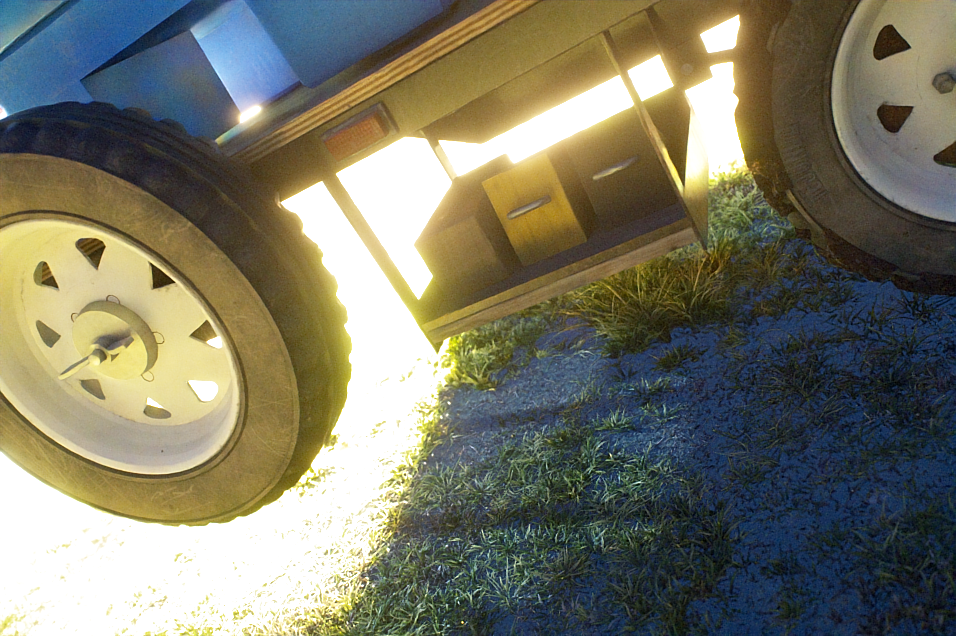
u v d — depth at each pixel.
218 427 0.983
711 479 0.991
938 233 0.952
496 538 1.109
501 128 1.181
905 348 1.005
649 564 0.919
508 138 3.117
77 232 0.920
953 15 0.875
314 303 0.877
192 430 1.026
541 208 0.965
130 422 1.052
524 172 0.955
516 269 1.009
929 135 0.948
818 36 0.871
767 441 0.988
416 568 1.120
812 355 1.071
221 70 1.473
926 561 0.746
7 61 0.988
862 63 0.928
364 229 0.951
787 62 0.889
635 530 0.952
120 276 0.929
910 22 0.894
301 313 0.860
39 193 0.830
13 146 0.814
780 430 0.998
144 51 1.092
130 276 0.928
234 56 1.454
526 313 1.655
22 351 1.014
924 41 0.895
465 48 0.801
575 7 0.760
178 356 0.965
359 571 1.206
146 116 0.876
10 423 1.022
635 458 1.091
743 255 1.392
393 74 0.828
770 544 0.862
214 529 1.597
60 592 1.734
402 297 0.972
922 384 0.935
